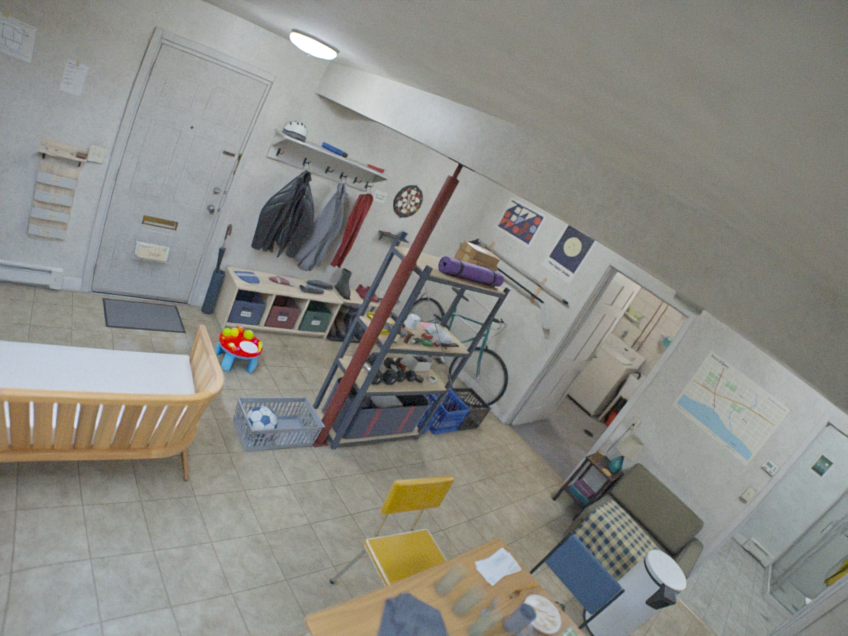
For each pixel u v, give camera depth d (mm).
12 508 1532
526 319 4753
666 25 471
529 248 4813
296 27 2145
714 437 3321
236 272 3741
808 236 842
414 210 4713
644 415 3777
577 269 4394
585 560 2071
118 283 3257
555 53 812
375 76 2807
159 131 2832
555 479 4262
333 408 2988
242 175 3428
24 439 1520
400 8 1019
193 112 2906
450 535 2921
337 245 4407
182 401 1776
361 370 3183
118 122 2611
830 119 416
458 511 3187
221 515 2186
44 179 2442
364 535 2575
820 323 1095
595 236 1670
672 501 3220
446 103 2310
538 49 842
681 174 1125
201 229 3472
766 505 4693
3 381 1586
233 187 3423
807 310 1127
